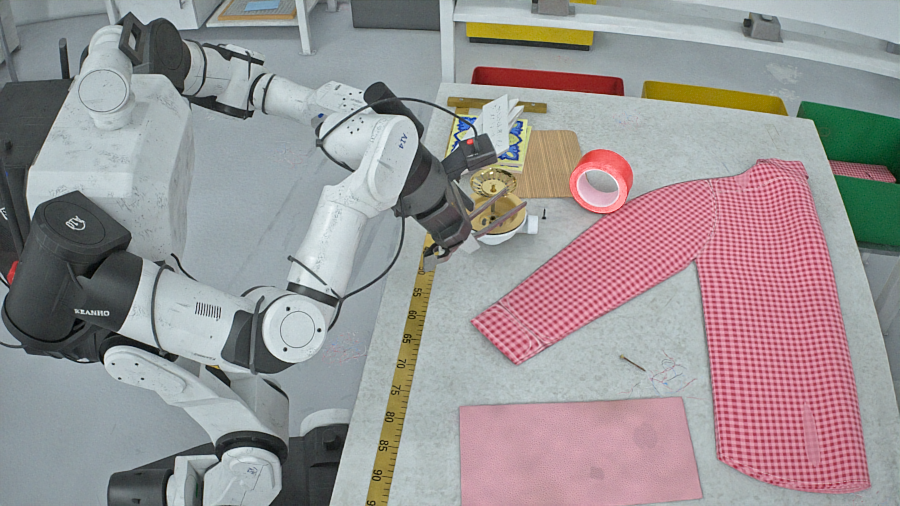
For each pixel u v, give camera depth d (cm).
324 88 122.4
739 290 124.4
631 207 139.7
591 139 155.5
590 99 166.0
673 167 149.0
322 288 86.8
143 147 82.8
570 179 136.6
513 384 113.3
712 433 106.0
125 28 78.2
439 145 154.4
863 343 116.3
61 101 85.8
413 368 115.5
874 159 216.2
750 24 156.7
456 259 131.8
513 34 340.7
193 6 336.9
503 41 349.8
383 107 92.5
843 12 144.5
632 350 117.3
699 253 131.1
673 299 124.5
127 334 75.5
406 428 108.1
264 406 133.1
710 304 122.7
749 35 157.9
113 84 75.6
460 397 111.8
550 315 121.7
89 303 71.1
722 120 160.9
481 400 111.4
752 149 153.6
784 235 132.5
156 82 91.6
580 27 161.0
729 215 137.7
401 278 128.8
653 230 135.1
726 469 101.6
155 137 85.7
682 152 152.5
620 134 156.7
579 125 159.0
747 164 149.9
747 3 148.9
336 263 87.7
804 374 111.4
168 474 161.2
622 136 156.3
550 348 118.0
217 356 80.0
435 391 112.6
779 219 135.8
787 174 140.4
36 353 108.1
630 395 111.4
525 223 131.2
